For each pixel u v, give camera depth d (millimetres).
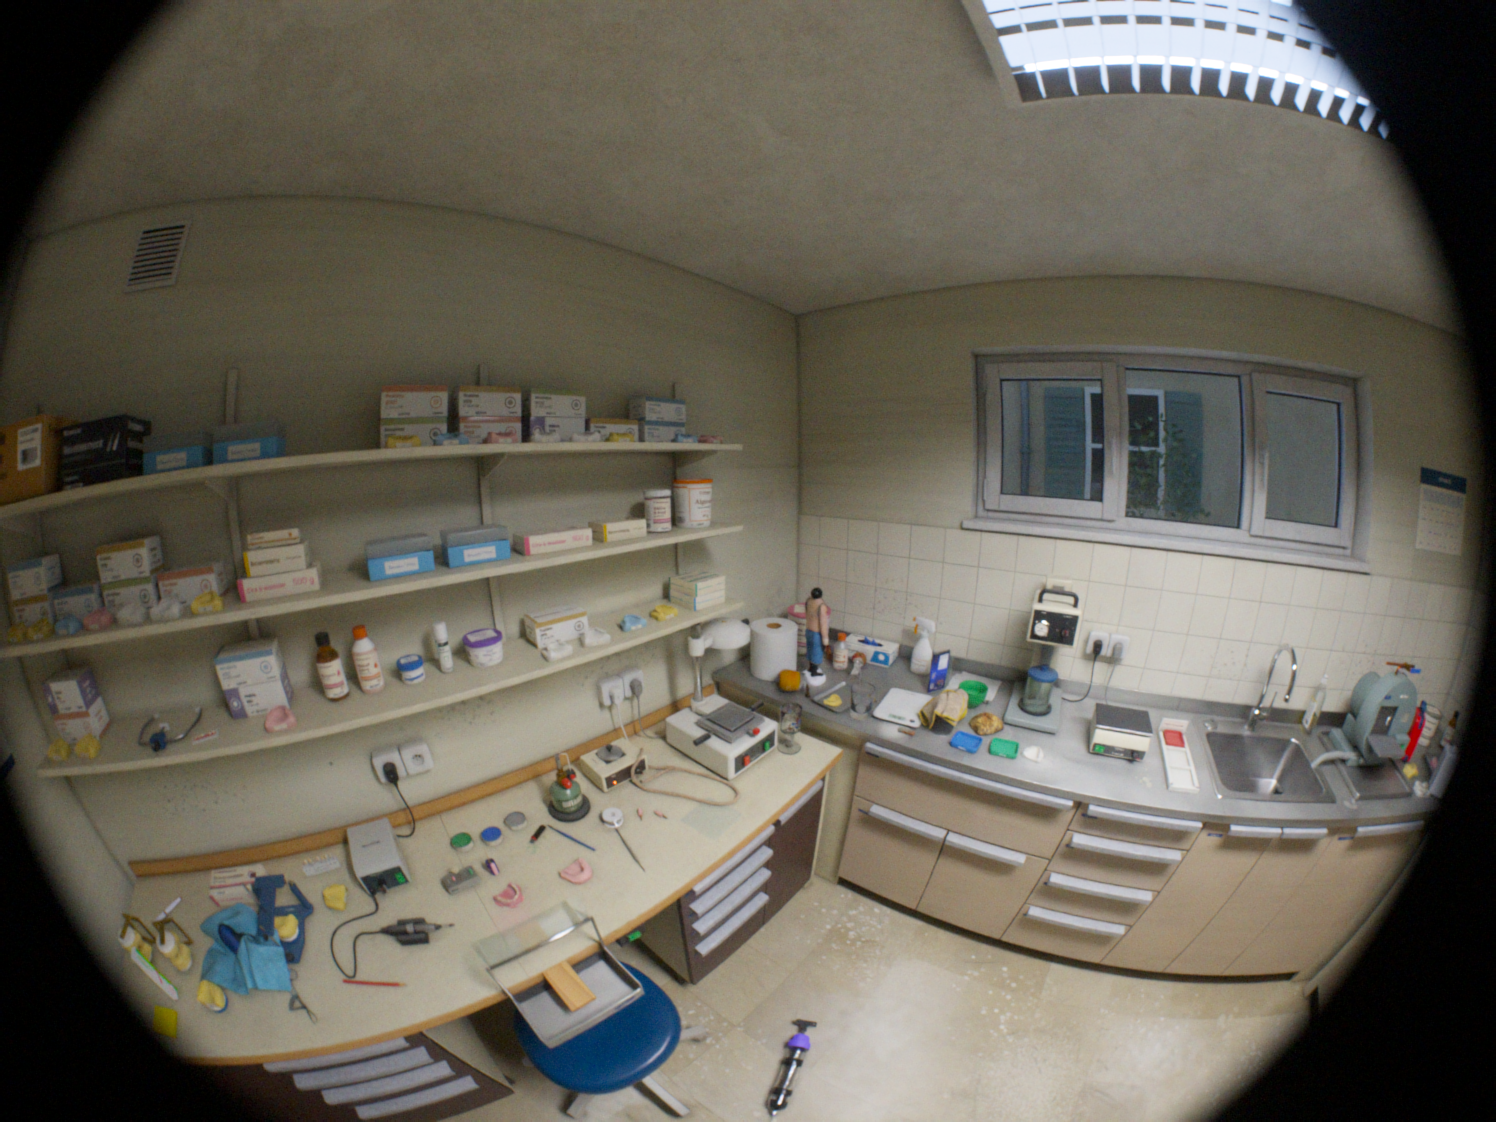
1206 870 422
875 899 1296
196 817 329
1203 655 864
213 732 375
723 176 852
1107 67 243
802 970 999
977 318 1380
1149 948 461
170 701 357
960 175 732
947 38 341
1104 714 936
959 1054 508
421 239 769
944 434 1553
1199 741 727
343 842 653
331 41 174
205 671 453
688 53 447
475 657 895
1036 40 270
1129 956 504
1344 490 411
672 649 1545
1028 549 1362
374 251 688
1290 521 645
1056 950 713
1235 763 629
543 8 296
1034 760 946
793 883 1259
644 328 1328
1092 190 608
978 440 1566
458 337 903
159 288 268
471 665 909
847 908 1272
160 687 340
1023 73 354
